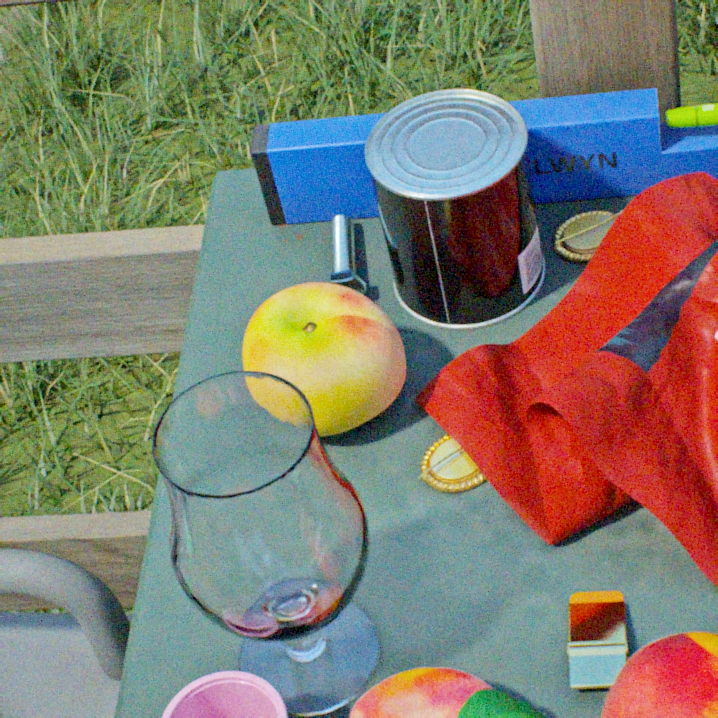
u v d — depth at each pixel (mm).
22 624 1140
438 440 839
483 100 865
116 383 2524
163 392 2590
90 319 1126
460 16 3046
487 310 879
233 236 959
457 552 800
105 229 2744
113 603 1056
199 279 942
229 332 913
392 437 850
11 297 1116
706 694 653
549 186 928
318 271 931
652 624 759
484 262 856
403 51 3066
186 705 723
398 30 3081
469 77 2950
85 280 1100
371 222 949
